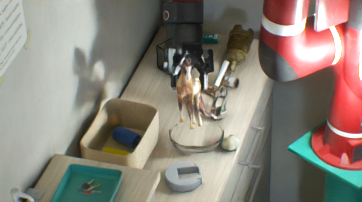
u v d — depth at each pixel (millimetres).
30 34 2183
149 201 2291
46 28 2270
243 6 3071
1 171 2148
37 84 2268
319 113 3223
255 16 3079
